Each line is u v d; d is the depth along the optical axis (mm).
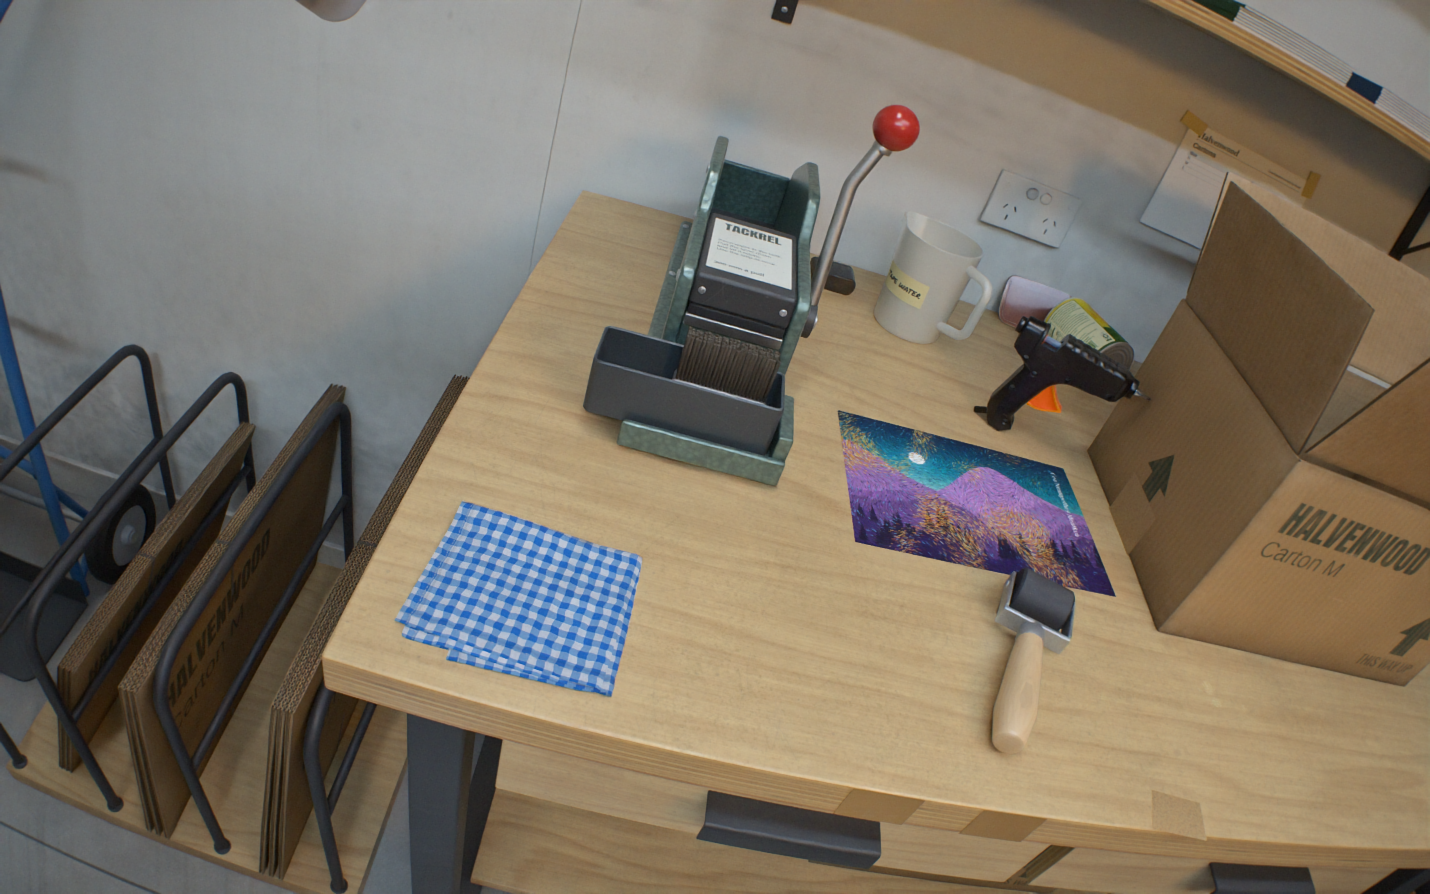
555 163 1031
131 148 1050
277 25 935
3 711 1130
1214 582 622
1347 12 775
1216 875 579
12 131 1035
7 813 1011
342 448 1298
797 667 546
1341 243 715
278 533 1176
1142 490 741
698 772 486
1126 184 962
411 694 469
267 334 1235
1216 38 783
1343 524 572
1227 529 606
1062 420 905
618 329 672
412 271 1146
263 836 976
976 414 861
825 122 966
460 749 591
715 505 649
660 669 517
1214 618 648
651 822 594
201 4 918
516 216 1082
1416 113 642
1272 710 621
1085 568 705
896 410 824
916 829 569
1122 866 596
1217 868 585
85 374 1325
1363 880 623
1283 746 590
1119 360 967
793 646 559
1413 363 752
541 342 758
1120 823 501
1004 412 832
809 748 498
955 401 870
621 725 479
